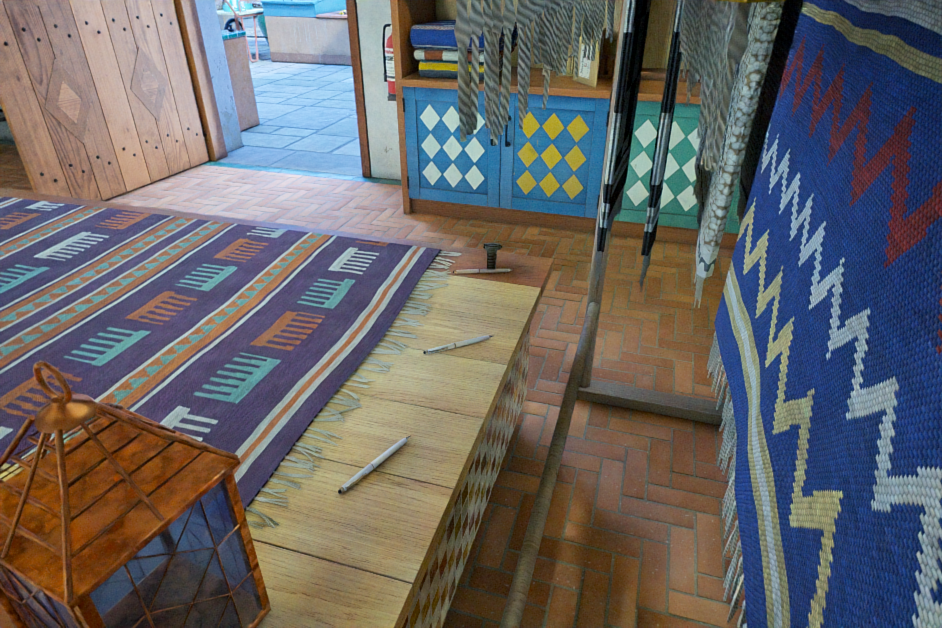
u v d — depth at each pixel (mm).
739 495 436
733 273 600
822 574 256
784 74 525
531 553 908
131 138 3111
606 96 2368
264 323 1177
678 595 1192
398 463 863
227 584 584
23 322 1179
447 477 840
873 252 266
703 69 264
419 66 2567
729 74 163
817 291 336
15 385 1008
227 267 1385
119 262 1406
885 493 212
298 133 4212
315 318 1193
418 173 2794
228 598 591
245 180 3345
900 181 250
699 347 1938
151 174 3263
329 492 816
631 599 1185
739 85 706
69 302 1246
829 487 268
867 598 211
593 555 1271
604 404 1695
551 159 2587
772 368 405
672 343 1958
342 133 4215
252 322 1180
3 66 2502
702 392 1741
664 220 2572
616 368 1841
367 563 722
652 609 1168
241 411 952
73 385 1008
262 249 1469
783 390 370
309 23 6592
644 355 1900
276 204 3029
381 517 780
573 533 1318
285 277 1343
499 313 1221
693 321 2076
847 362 274
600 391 1687
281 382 1016
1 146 3920
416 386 1015
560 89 2405
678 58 716
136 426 500
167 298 1261
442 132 2672
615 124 773
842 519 246
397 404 975
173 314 1205
